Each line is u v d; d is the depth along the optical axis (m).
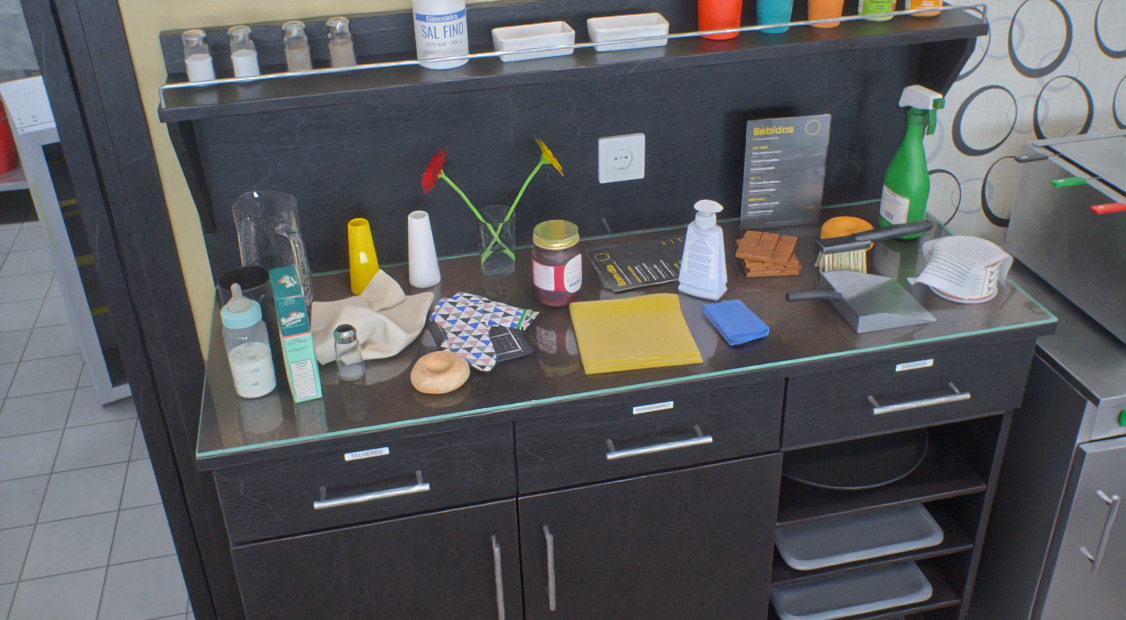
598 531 1.694
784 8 1.703
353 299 1.736
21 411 3.097
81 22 1.601
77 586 2.489
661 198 1.944
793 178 1.899
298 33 1.575
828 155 1.977
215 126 1.702
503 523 1.642
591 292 1.788
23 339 3.439
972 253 1.721
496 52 1.583
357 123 1.750
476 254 1.917
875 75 1.916
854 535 1.971
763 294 1.764
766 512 1.756
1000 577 2.023
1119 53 2.043
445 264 1.889
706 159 1.925
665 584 1.787
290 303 1.452
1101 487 1.778
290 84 1.586
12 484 2.815
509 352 1.622
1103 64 2.047
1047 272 1.951
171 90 1.579
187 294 1.855
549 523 1.663
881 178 2.027
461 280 1.838
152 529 2.647
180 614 2.403
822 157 1.885
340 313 1.620
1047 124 2.086
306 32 1.661
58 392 3.175
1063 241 1.895
